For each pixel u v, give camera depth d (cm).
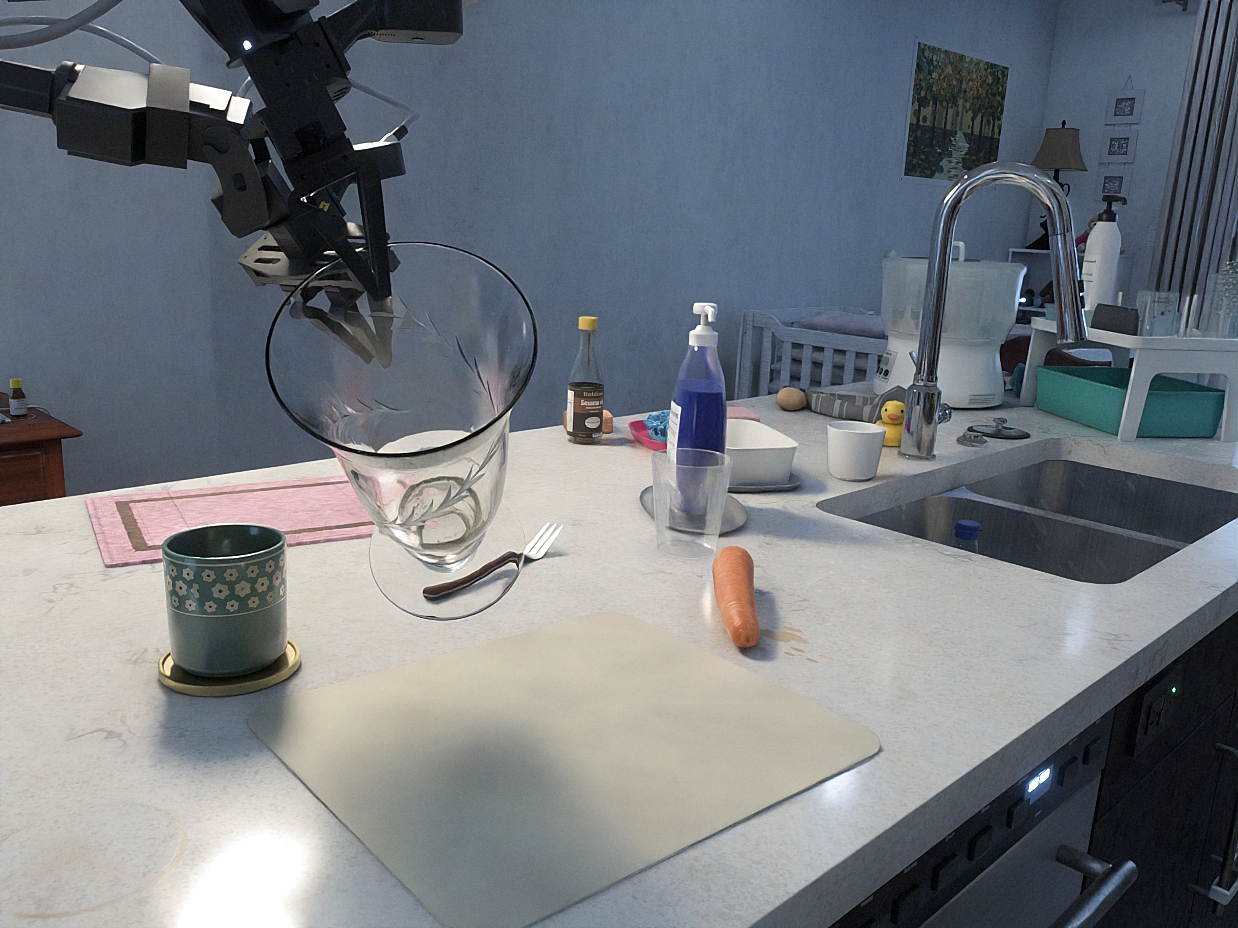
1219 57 539.2
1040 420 195.0
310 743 67.1
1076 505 180.6
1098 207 608.8
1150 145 584.5
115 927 49.8
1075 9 603.0
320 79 56.7
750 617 85.3
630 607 93.2
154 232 247.4
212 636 72.7
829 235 494.8
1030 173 143.0
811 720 73.3
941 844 74.2
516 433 162.9
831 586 101.0
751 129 439.8
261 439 311.8
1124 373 209.6
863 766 67.8
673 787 63.9
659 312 422.8
